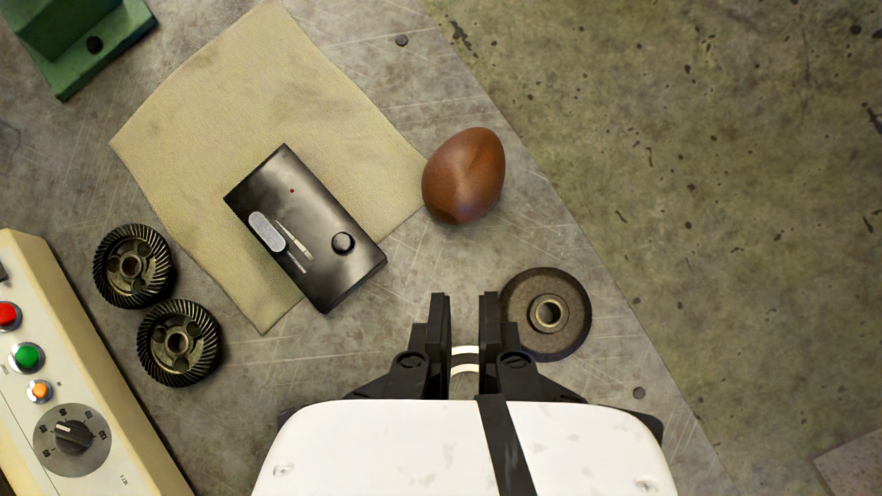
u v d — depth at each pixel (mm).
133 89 451
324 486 120
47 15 405
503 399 137
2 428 374
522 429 125
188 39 438
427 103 407
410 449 125
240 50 429
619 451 115
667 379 391
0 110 478
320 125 423
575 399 149
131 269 458
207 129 441
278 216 408
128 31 435
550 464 114
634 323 392
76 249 474
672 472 395
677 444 393
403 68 408
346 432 136
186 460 470
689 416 390
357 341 434
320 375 442
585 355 401
